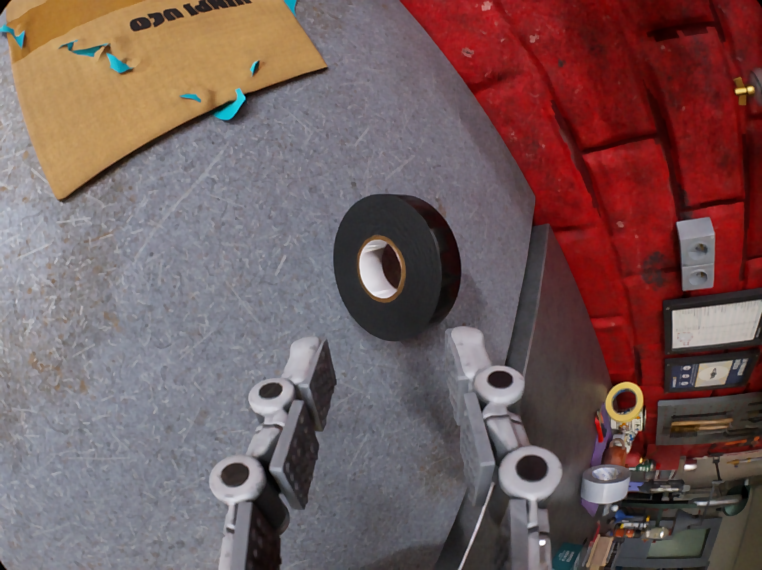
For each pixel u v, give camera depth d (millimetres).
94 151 123
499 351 374
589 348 685
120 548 105
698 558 1460
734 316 480
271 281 198
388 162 280
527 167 504
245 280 187
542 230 549
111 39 117
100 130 125
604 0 244
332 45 247
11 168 89
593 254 584
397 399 258
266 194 201
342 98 251
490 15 330
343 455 217
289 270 208
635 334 719
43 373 101
